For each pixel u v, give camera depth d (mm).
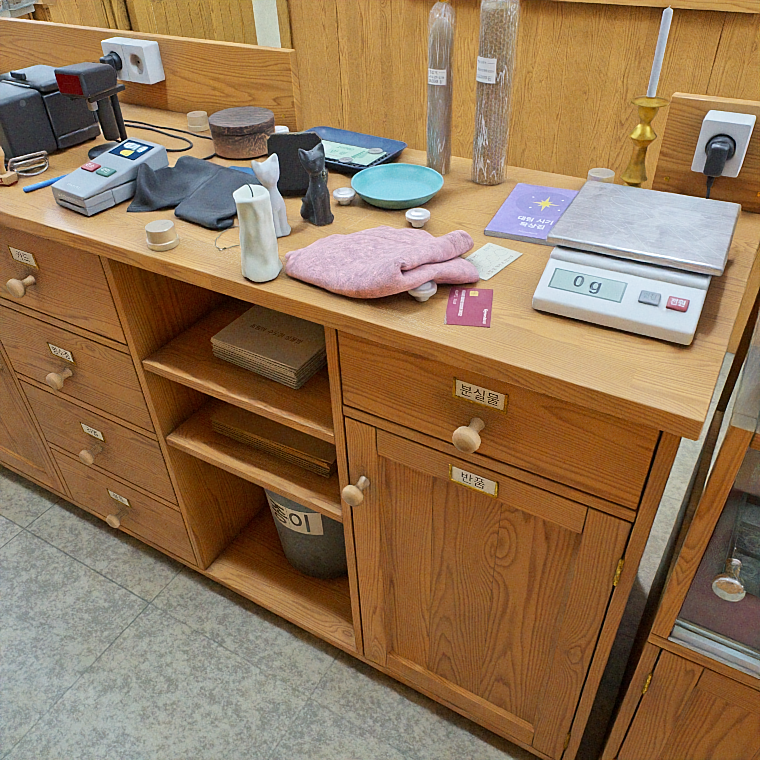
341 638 1388
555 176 1135
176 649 1476
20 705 1389
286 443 1198
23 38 1600
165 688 1408
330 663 1440
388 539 1091
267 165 933
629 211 861
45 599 1586
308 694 1388
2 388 1566
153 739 1327
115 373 1231
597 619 921
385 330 801
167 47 1395
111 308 1116
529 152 2226
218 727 1342
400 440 925
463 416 837
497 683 1165
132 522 1589
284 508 1355
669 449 708
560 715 1102
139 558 1670
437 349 776
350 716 1351
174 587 1601
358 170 1143
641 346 751
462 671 1204
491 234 969
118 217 1061
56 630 1521
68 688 1414
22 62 1649
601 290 781
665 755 1030
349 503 995
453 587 1072
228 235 999
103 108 1223
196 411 1337
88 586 1610
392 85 2343
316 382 1104
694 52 1838
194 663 1449
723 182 1002
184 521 1436
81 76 1140
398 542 1081
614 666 1415
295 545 1437
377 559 1124
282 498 1333
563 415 756
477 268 897
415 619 1187
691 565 780
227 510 1536
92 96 1172
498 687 1171
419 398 859
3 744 1329
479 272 888
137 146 1132
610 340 761
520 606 1009
